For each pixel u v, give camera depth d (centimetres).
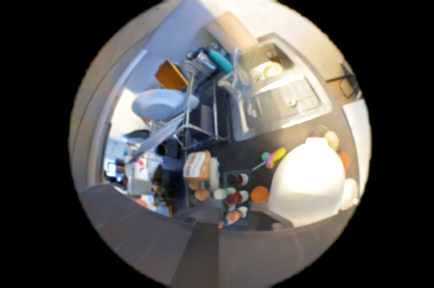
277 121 41.9
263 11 32.9
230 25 46.6
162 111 42.6
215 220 7.3
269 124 44.0
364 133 14.6
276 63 55.4
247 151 48.1
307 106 34.7
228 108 57.6
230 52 67.3
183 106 46.9
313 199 9.3
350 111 20.5
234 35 53.9
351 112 20.1
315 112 31.5
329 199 7.7
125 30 10.6
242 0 26.2
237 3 29.5
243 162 48.0
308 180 10.6
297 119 36.5
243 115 53.9
